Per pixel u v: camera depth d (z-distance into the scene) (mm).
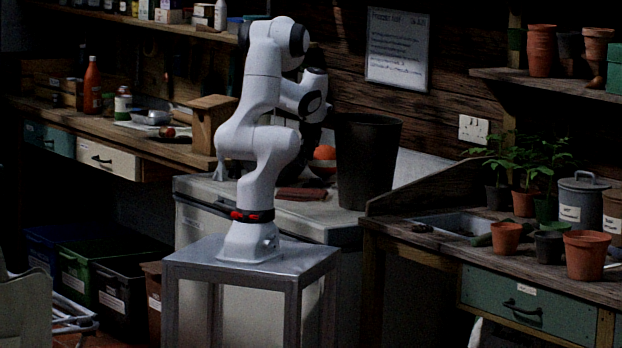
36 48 7639
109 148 6333
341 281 4867
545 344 4721
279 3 6103
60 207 7847
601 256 4022
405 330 5061
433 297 5108
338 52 5811
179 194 5523
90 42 7440
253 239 4484
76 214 7704
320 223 4872
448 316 5163
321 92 5006
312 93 4950
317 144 5190
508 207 4951
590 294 3941
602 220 4551
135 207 7195
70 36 7611
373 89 5653
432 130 5399
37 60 7164
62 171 7793
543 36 4685
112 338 6435
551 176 4694
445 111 5333
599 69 4718
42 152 7757
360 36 5692
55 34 7687
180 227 5547
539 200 4680
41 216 7815
